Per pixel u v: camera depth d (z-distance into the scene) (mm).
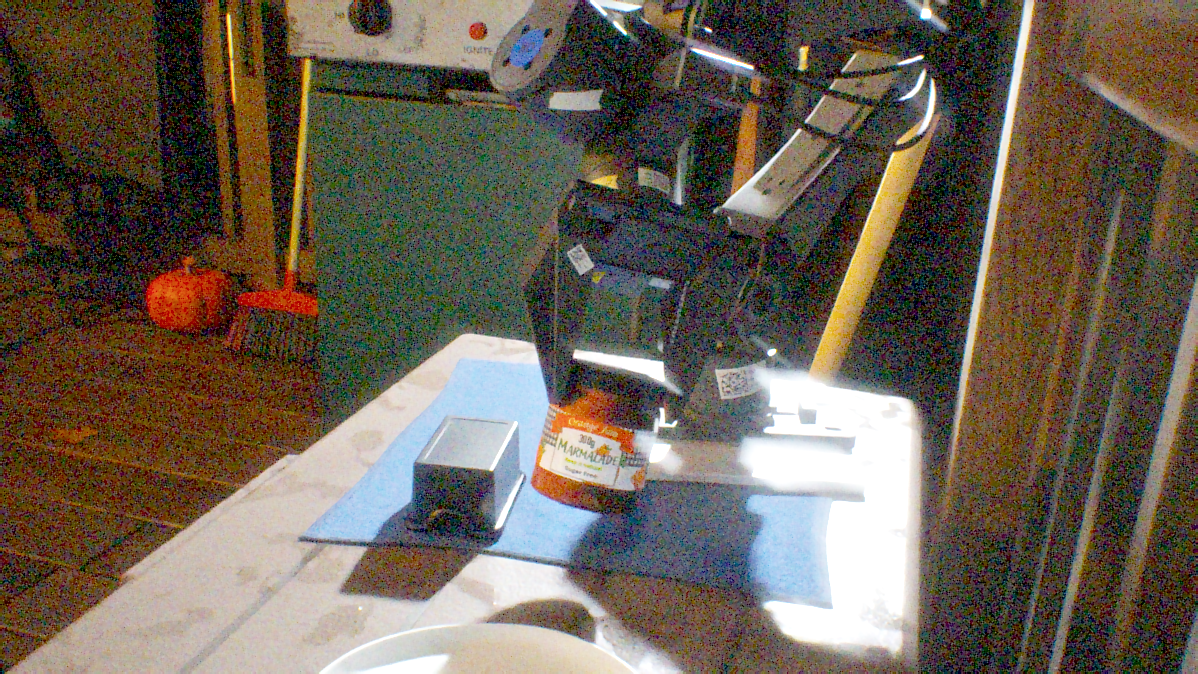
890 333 2229
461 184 1461
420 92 1456
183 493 1751
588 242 564
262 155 2507
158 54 2477
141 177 2573
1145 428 658
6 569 1514
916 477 760
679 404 596
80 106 2553
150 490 1755
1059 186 945
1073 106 921
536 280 600
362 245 1537
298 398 2150
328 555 618
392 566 610
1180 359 543
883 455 787
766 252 723
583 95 596
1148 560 557
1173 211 615
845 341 1102
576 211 587
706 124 1432
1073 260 902
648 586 603
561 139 626
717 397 770
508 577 605
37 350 2332
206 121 2678
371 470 720
